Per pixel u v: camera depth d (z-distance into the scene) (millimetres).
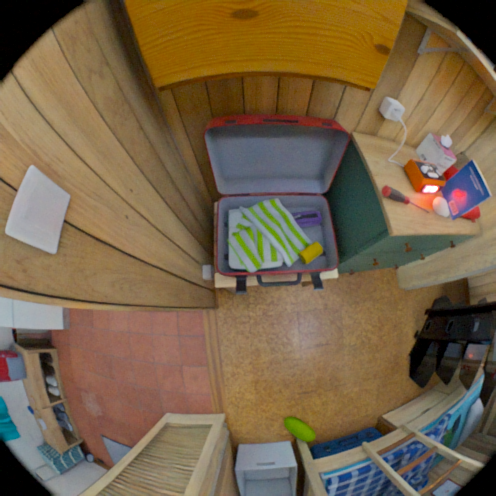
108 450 769
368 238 557
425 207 440
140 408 964
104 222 244
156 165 424
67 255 165
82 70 90
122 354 1066
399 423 702
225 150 585
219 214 713
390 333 1083
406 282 1071
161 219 470
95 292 216
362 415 931
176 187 586
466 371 500
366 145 496
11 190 64
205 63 206
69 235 168
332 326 1115
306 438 821
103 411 915
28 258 100
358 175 556
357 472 445
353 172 584
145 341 1097
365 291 1165
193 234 766
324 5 74
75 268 179
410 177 450
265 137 540
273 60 210
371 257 720
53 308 929
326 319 1127
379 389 979
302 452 737
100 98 163
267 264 705
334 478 457
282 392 1015
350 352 1067
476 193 286
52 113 84
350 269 985
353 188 608
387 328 1093
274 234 717
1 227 58
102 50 98
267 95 403
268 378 1042
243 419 965
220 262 698
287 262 709
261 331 1118
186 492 273
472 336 526
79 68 81
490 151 235
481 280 884
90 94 137
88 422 851
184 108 416
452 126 321
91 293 207
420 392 924
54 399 736
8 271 69
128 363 1050
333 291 1170
